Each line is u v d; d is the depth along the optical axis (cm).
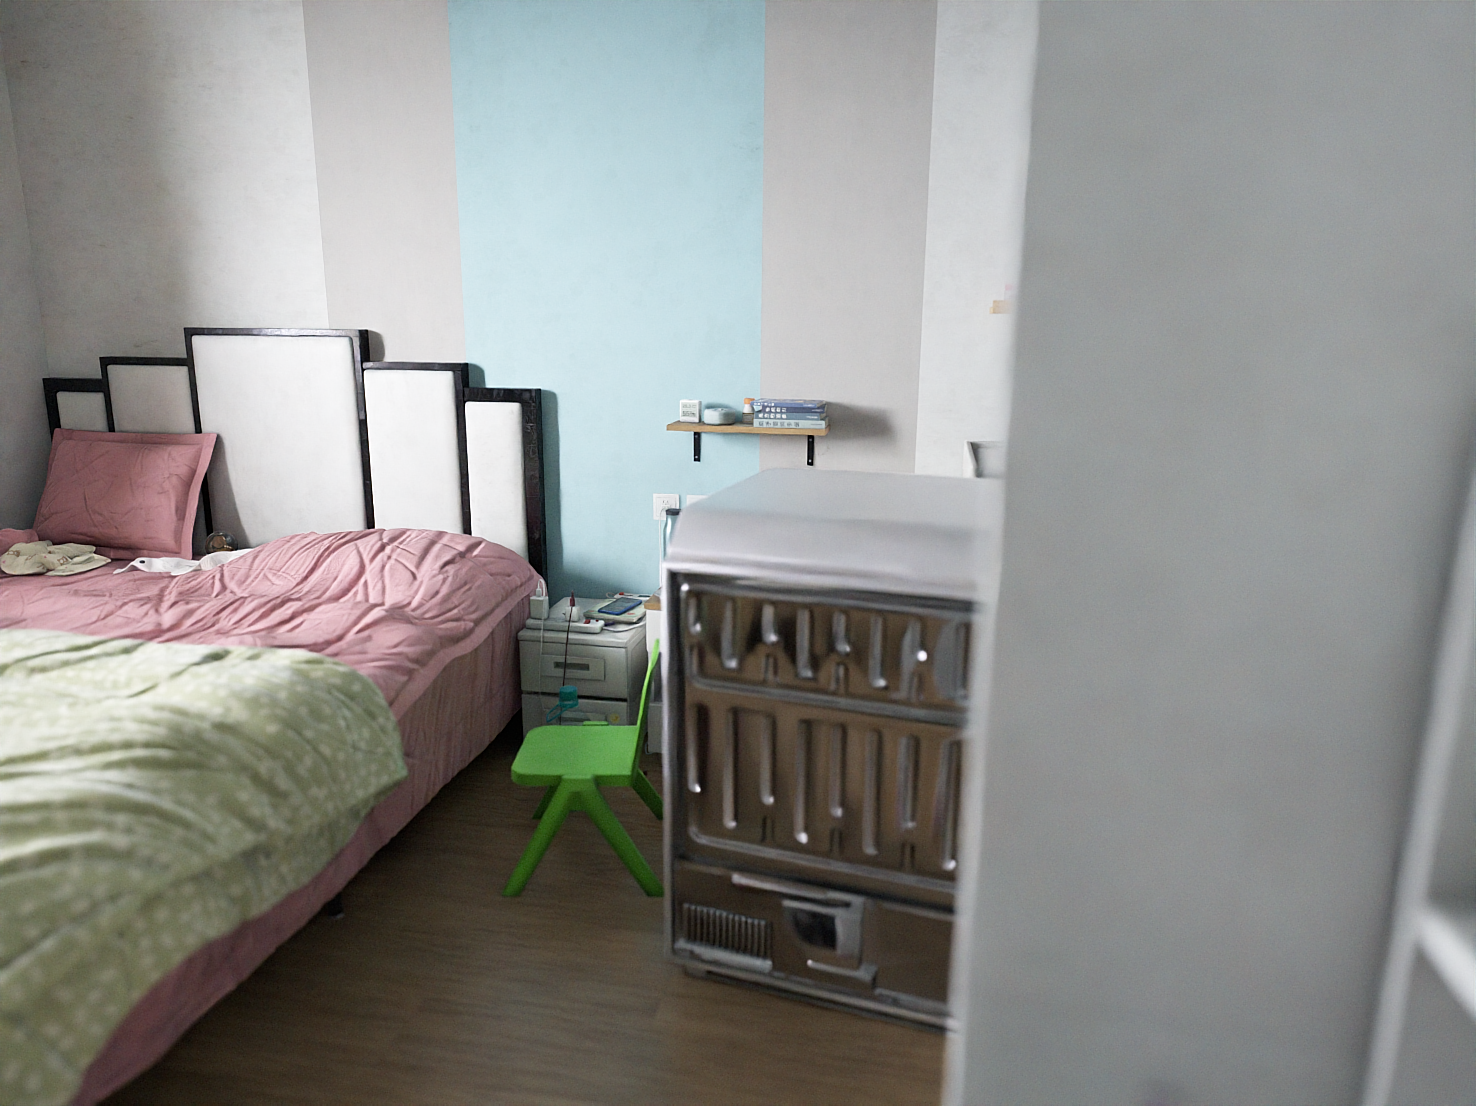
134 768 156.8
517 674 307.3
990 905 75.0
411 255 322.0
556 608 322.4
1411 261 60.6
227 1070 180.9
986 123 281.7
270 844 171.1
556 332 318.5
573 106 302.0
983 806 73.4
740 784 192.6
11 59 333.2
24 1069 127.6
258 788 168.0
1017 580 69.3
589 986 204.1
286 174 323.9
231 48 318.1
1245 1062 74.0
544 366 321.8
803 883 193.8
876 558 174.6
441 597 271.1
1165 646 68.4
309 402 331.3
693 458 319.2
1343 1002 71.5
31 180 341.6
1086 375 65.5
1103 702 70.0
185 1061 182.9
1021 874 74.0
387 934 220.6
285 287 332.7
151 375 341.1
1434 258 60.3
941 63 280.4
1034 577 69.0
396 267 323.8
